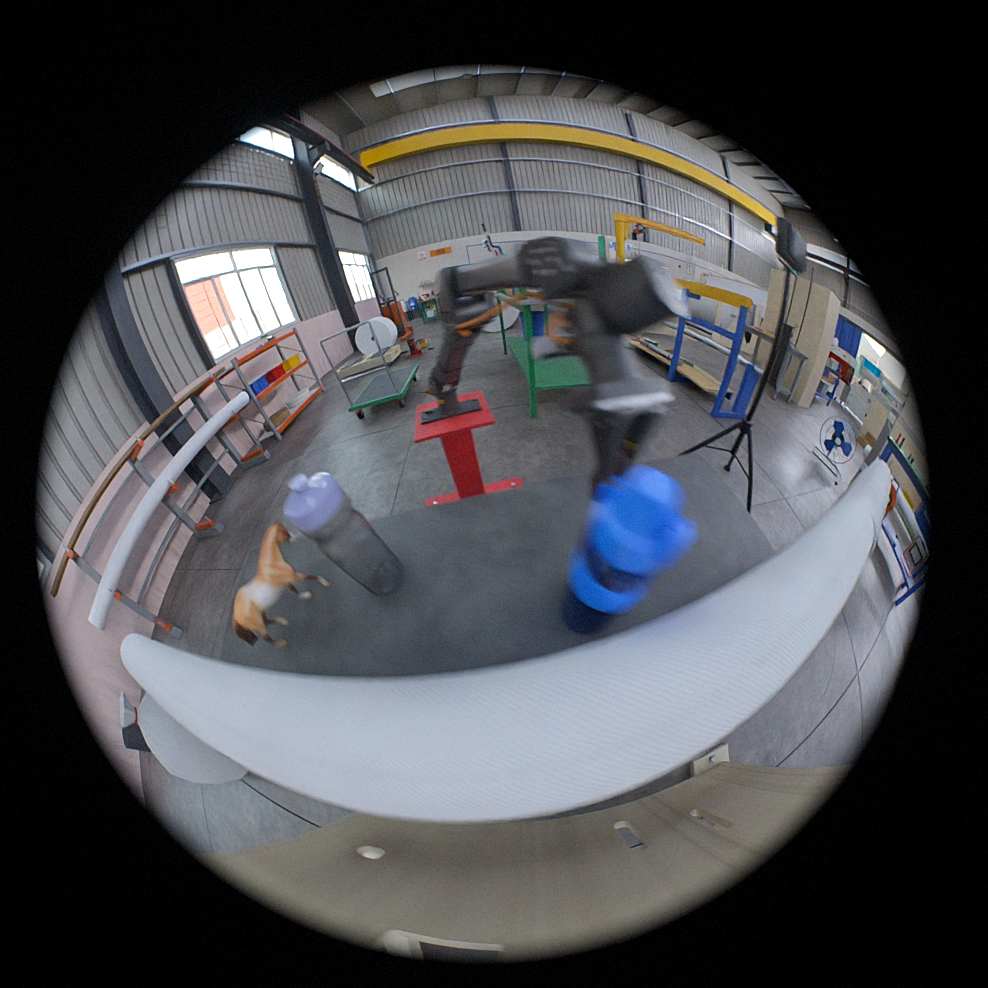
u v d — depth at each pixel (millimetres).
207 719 110
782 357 391
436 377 598
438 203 4982
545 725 123
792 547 168
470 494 941
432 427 684
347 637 338
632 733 104
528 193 4635
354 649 324
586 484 462
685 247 5078
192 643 890
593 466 1333
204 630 960
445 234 6172
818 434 1215
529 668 177
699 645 132
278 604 388
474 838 321
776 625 108
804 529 753
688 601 287
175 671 143
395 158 2656
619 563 155
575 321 207
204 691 133
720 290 917
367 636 336
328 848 163
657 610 292
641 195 3614
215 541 1532
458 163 3382
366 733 128
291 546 482
